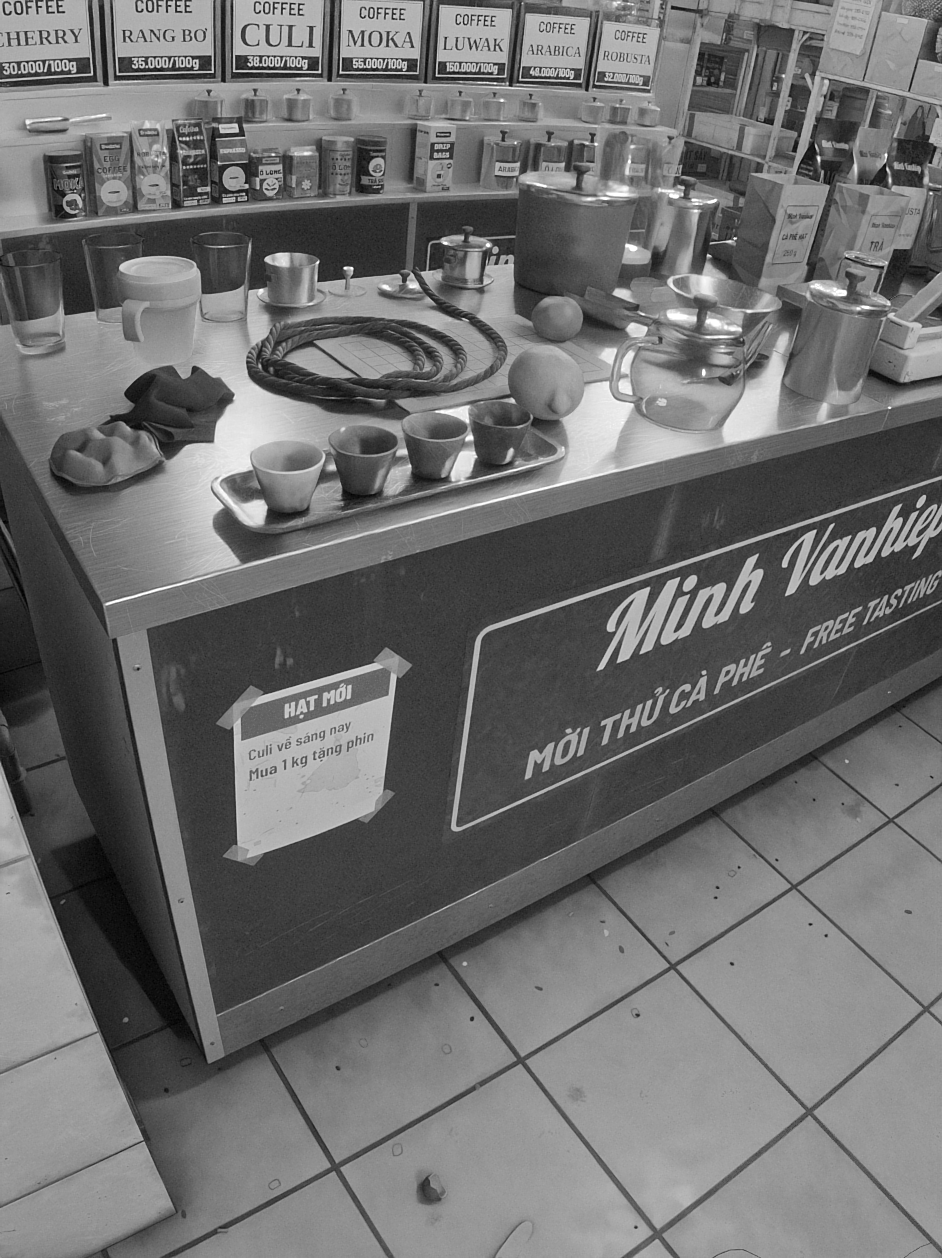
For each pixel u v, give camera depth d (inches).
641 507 38.46
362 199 91.45
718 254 62.17
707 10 178.35
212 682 30.56
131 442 31.09
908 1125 48.18
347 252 94.27
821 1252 42.38
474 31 96.73
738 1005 53.97
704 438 37.55
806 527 47.71
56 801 61.18
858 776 71.00
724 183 208.95
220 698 31.18
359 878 42.73
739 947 57.37
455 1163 45.03
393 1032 50.69
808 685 60.51
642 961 56.00
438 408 37.17
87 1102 31.33
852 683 65.33
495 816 46.48
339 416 35.71
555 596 38.61
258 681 31.75
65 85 77.77
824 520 48.44
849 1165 46.19
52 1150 31.92
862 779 70.77
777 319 52.86
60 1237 36.42
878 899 61.31
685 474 36.87
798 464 43.68
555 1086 48.96
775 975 55.86
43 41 74.36
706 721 54.30
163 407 32.77
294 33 86.47
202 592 26.73
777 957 56.96
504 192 100.51
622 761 50.98
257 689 31.94
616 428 37.36
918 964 57.17
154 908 41.14
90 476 29.51
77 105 79.42
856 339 40.56
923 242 67.33
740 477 41.42
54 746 65.17
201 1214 41.53
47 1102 29.93
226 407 35.52
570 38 103.64
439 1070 49.12
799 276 56.64
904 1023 53.57
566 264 49.78
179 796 32.76
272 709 32.89
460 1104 47.65
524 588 37.15
